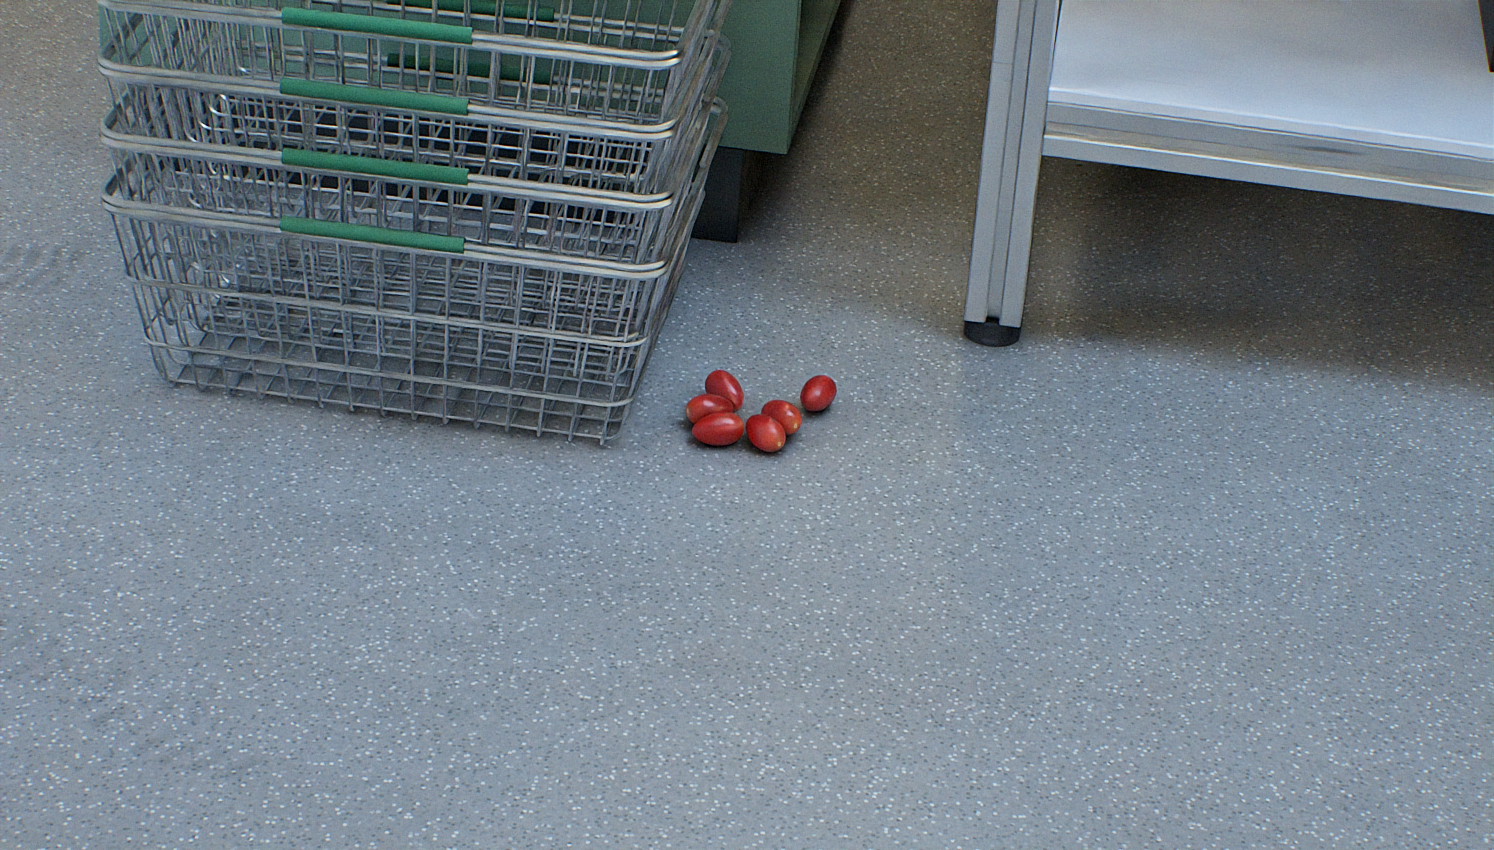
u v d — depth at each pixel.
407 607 2.256
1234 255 2.833
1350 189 2.535
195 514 2.343
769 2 2.669
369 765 2.090
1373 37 2.678
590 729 2.143
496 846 2.025
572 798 2.074
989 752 2.150
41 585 2.247
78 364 2.526
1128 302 2.739
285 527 2.336
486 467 2.430
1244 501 2.460
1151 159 2.548
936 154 2.974
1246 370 2.646
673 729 2.149
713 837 2.048
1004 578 2.341
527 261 2.351
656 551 2.342
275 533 2.328
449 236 2.352
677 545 2.351
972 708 2.194
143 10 2.295
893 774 2.121
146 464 2.400
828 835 2.058
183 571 2.276
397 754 2.103
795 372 2.591
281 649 2.199
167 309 2.615
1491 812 2.124
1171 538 2.406
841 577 2.328
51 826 2.008
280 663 2.185
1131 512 2.435
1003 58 2.525
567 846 2.030
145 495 2.362
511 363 2.434
